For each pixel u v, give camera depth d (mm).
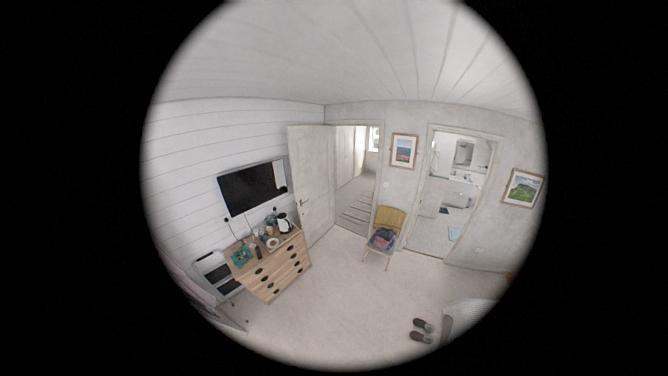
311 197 1814
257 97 1029
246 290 989
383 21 239
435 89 767
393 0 149
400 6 164
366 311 951
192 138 607
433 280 1181
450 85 612
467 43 205
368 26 273
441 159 2171
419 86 788
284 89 953
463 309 450
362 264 1644
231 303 709
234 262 738
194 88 412
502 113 673
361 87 1002
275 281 1014
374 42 364
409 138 1373
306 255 1449
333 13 217
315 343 568
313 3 172
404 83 789
